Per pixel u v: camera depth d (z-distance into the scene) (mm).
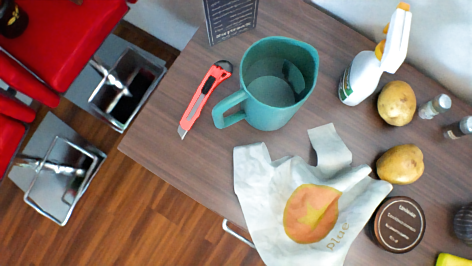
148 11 1294
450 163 621
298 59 520
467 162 621
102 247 1451
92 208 1483
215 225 1473
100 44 1024
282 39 478
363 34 687
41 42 930
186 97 645
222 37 648
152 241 1458
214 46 664
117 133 1548
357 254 591
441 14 501
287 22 674
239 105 642
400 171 555
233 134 632
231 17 589
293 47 492
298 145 628
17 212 1475
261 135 631
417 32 578
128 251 1449
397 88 582
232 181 616
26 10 954
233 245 1456
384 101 589
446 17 500
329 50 663
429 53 607
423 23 548
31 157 1277
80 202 1488
